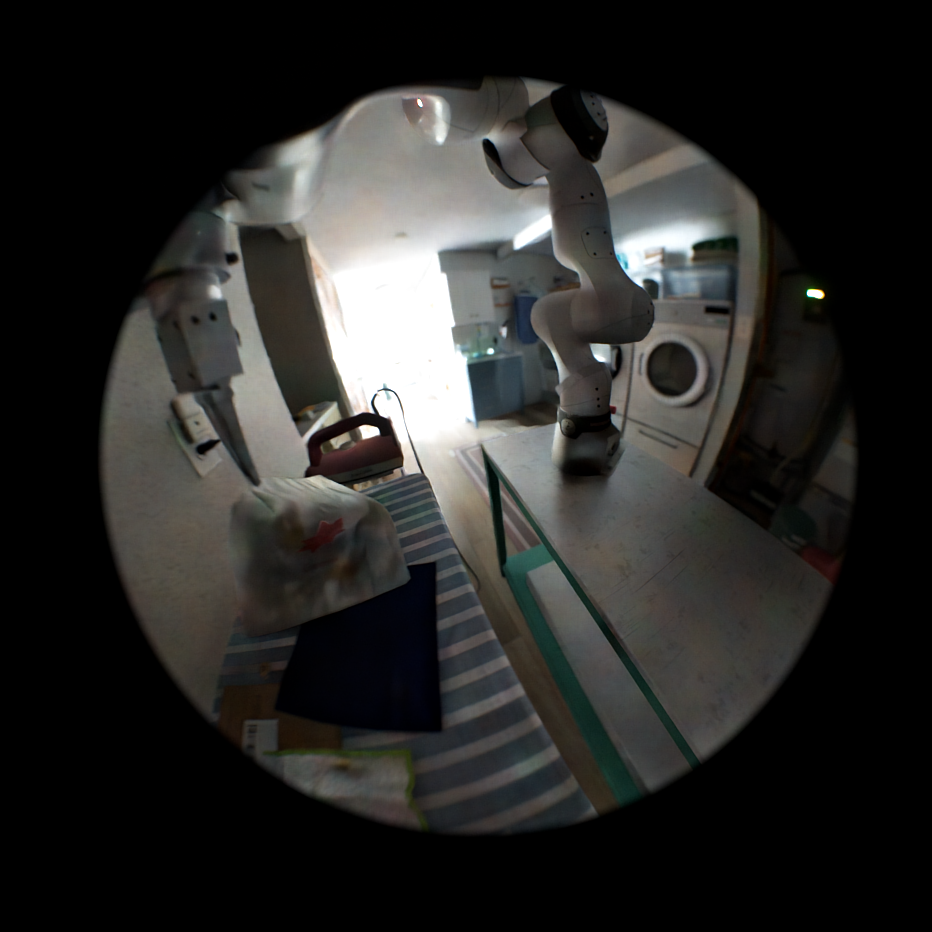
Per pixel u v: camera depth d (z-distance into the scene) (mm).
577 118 86
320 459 444
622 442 552
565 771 65
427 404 4167
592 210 206
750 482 1123
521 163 177
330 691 120
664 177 463
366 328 4837
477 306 2266
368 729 98
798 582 118
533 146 143
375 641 172
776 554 170
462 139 120
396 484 425
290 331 1049
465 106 68
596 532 328
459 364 2523
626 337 281
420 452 2432
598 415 398
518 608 900
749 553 197
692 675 117
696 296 820
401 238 1383
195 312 70
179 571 130
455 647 168
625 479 423
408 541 295
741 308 533
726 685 89
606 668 450
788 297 418
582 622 600
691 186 505
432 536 299
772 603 124
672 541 272
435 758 83
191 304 65
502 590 996
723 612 155
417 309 3793
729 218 581
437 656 161
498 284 2237
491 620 868
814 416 484
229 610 185
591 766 290
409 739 95
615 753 262
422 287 2874
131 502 87
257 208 70
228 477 286
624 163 527
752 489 1017
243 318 369
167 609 91
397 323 5799
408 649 167
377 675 143
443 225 1355
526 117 107
